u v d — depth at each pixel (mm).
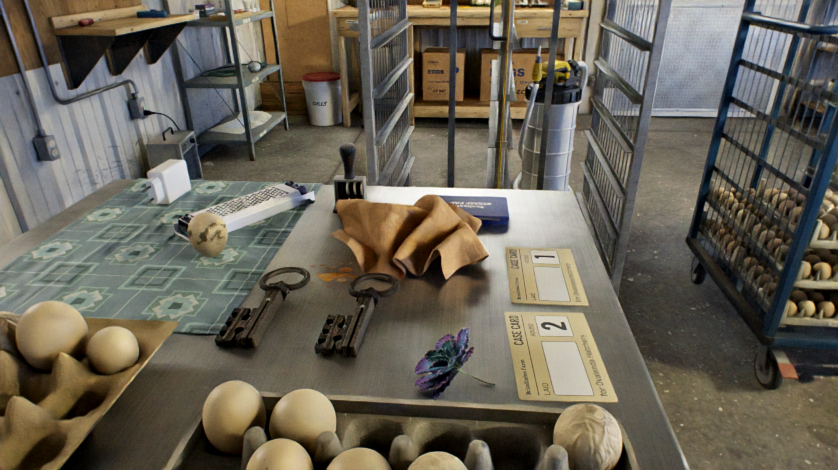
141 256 664
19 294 590
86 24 2414
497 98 1413
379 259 619
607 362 486
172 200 806
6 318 453
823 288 1515
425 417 397
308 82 4220
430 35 4496
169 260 654
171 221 752
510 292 588
